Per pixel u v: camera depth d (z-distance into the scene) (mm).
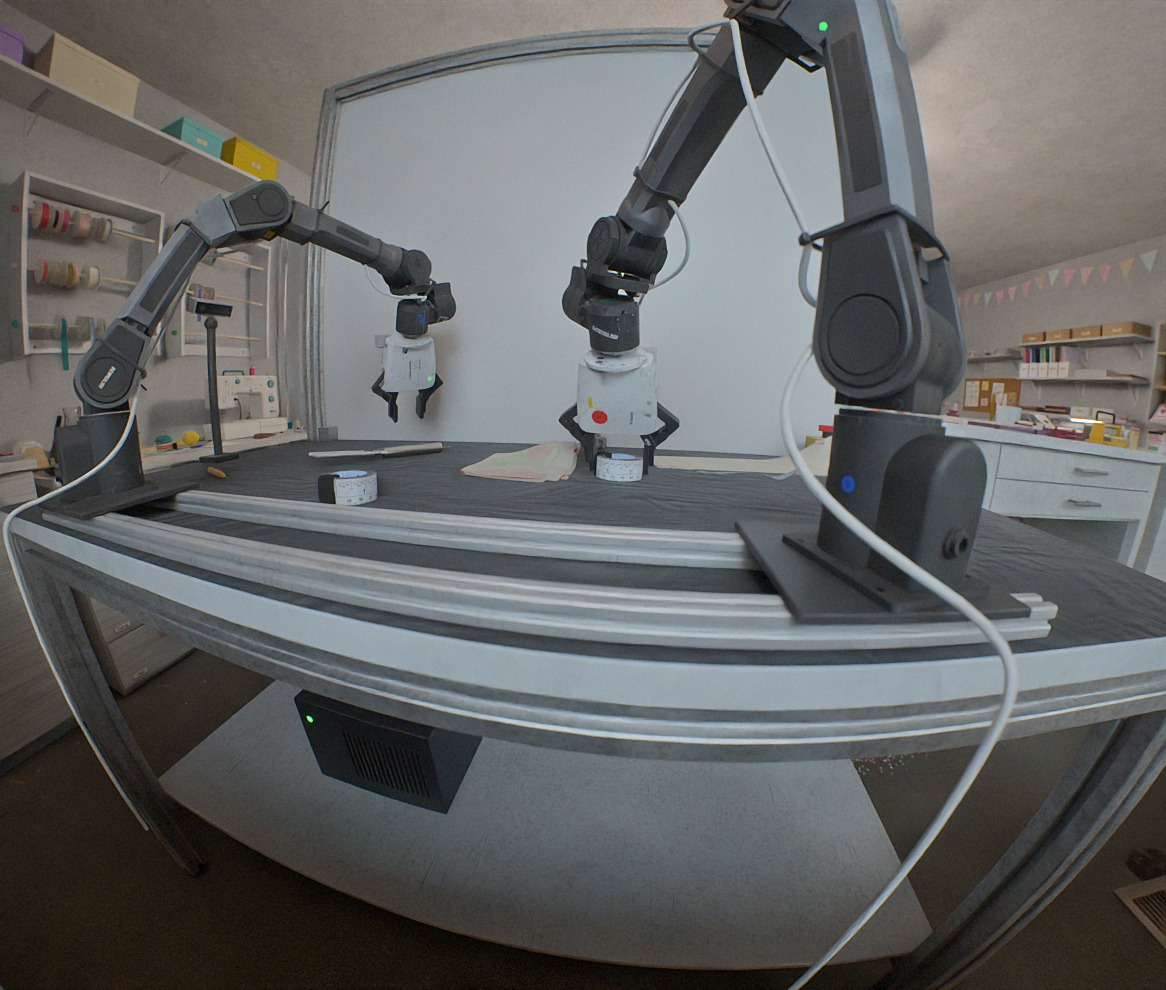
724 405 842
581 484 520
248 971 358
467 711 208
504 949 488
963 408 3477
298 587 210
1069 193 1291
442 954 466
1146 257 1335
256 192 358
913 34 827
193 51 862
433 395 934
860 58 138
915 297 142
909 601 150
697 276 791
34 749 570
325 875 422
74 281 862
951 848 557
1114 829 162
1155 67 513
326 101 762
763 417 834
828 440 703
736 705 170
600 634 185
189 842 482
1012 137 1116
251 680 1103
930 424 167
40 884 335
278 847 445
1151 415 1403
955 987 316
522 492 472
